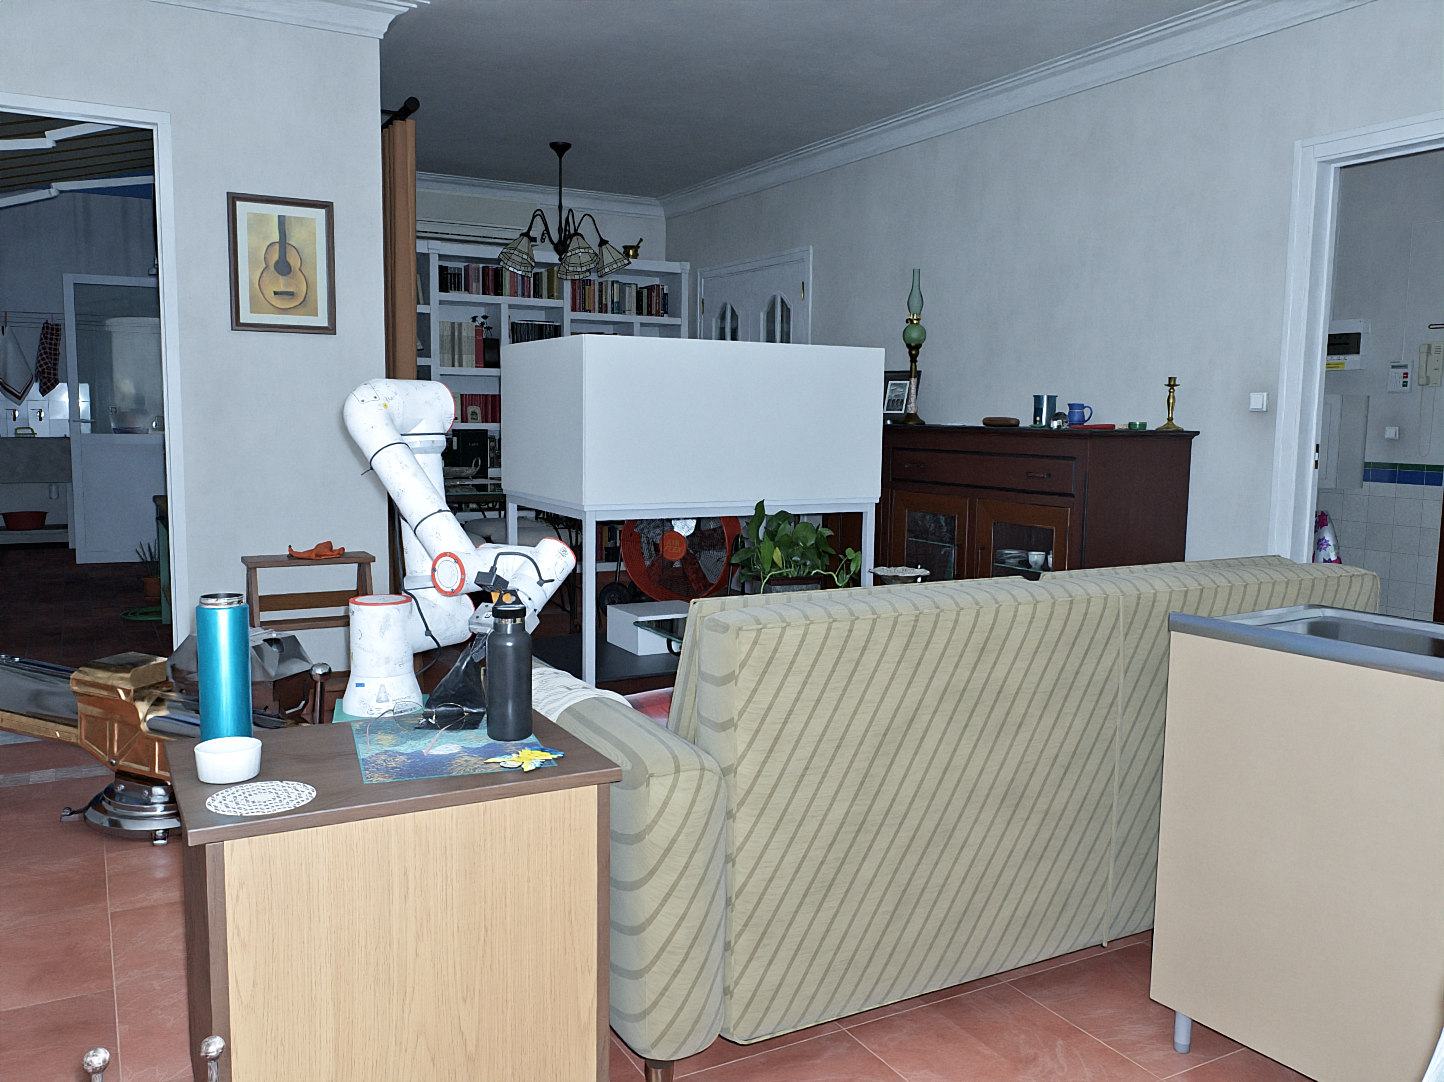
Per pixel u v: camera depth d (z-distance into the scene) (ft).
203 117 13.336
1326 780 6.067
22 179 18.487
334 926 5.194
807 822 6.346
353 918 5.231
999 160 17.480
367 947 5.276
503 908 5.577
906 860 6.708
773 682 6.171
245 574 14.068
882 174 19.987
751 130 20.053
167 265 13.323
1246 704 6.425
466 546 6.926
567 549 7.078
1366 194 19.723
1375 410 19.744
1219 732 6.573
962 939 6.999
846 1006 6.657
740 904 6.240
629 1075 6.715
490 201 24.559
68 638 18.952
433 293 23.661
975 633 6.808
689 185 24.999
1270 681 6.300
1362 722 5.895
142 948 8.195
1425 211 18.881
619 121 19.562
